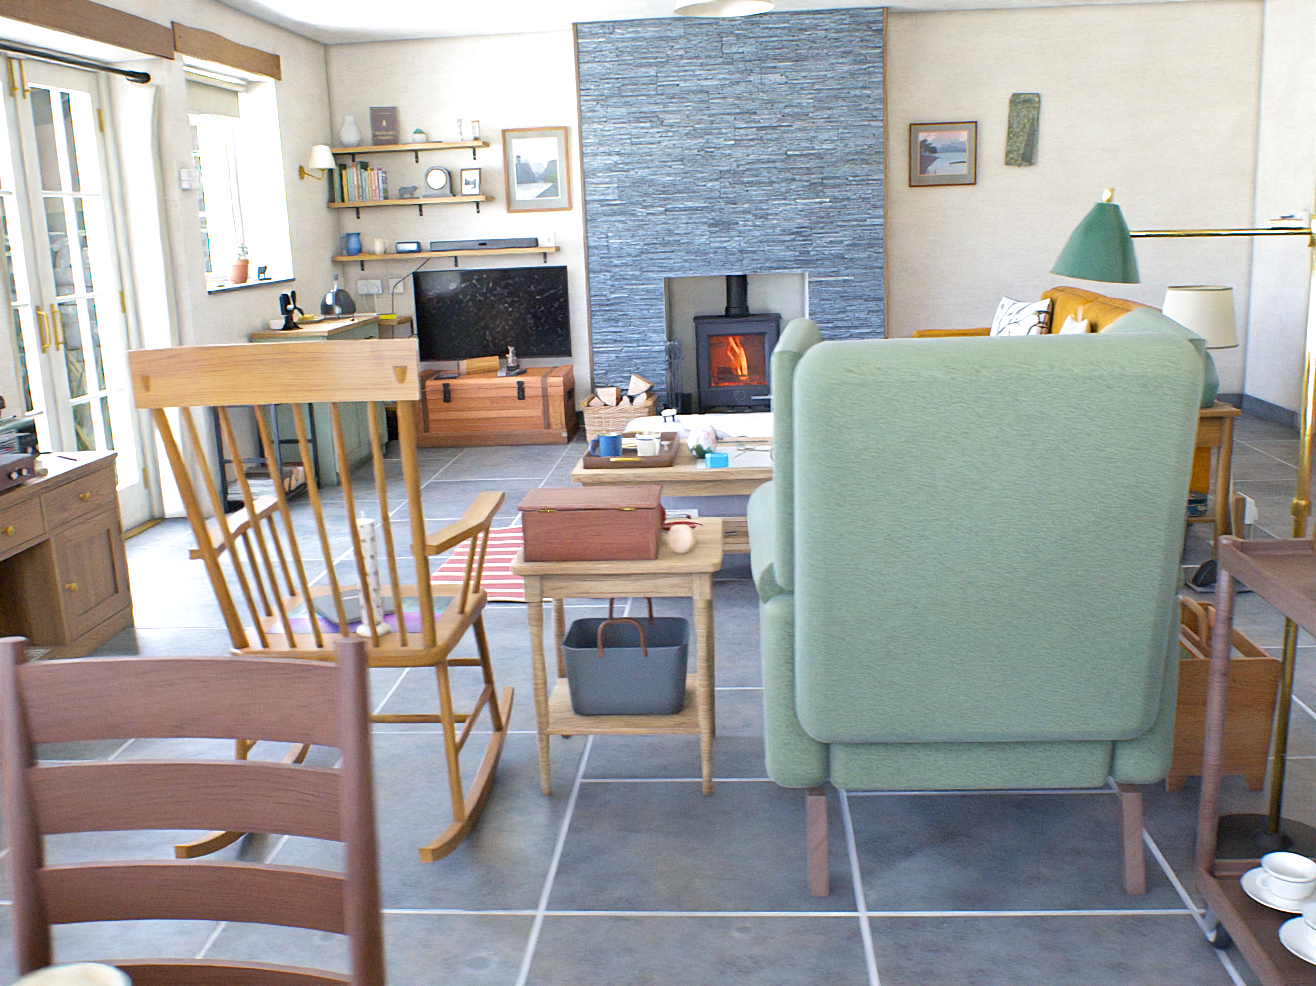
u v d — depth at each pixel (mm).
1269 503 5050
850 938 2157
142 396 2234
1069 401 1952
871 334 7136
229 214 6514
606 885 2367
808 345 2132
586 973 2089
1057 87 6981
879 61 6801
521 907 2301
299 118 6798
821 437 2008
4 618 3675
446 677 2527
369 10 6169
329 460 6148
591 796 2740
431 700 3332
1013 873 2342
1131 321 2168
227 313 5795
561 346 7459
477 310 7448
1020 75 6982
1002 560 2075
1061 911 2208
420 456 6872
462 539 2485
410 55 7215
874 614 2134
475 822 2639
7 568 3637
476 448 7045
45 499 3585
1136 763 2284
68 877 1109
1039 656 2147
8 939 2242
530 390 7005
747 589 4201
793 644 2282
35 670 1092
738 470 4002
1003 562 2077
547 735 2717
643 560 2600
